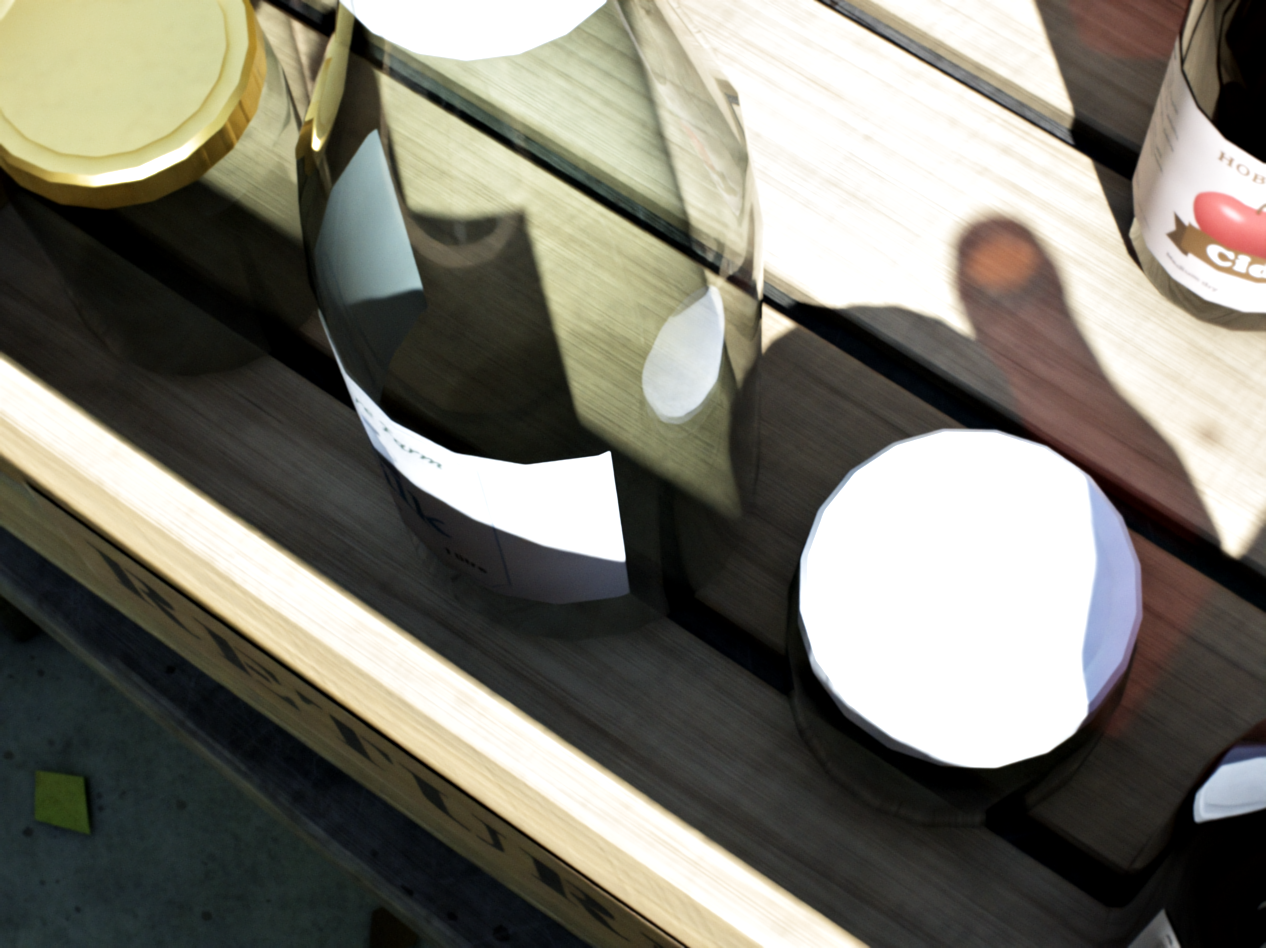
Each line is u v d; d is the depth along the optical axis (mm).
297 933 1001
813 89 619
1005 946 536
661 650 566
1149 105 613
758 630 567
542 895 525
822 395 588
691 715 560
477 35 343
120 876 1013
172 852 1016
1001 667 493
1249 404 581
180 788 1026
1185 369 586
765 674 573
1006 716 489
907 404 586
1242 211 528
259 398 594
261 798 572
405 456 470
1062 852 554
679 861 396
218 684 578
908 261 600
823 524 505
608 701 562
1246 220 531
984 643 495
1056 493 506
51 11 515
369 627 414
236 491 586
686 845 397
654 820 399
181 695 578
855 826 548
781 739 557
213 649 519
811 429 584
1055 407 584
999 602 498
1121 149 613
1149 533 581
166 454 590
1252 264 548
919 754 496
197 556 423
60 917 1008
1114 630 494
